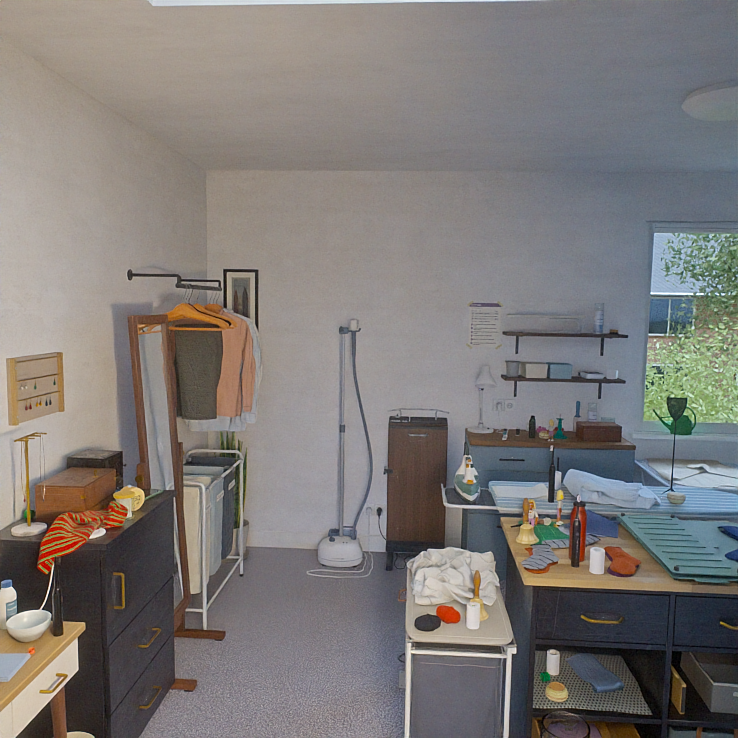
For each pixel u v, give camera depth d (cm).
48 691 174.3
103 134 295.5
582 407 437.6
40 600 218.2
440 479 434.6
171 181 378.0
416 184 430.8
